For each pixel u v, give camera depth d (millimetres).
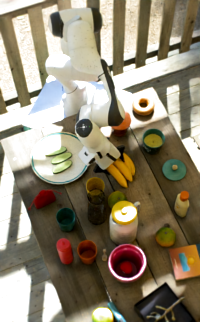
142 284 2119
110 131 2450
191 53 3601
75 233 2222
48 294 2853
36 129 2460
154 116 2486
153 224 2236
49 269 2151
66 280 2130
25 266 2926
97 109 2037
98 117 2034
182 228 2227
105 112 2023
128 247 2088
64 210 2185
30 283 2882
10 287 2873
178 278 2106
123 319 2034
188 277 2109
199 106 3401
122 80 3503
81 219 2251
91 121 1987
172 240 2148
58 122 2476
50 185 2326
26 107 3413
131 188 2315
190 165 2364
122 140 2427
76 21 2050
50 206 2280
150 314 2007
